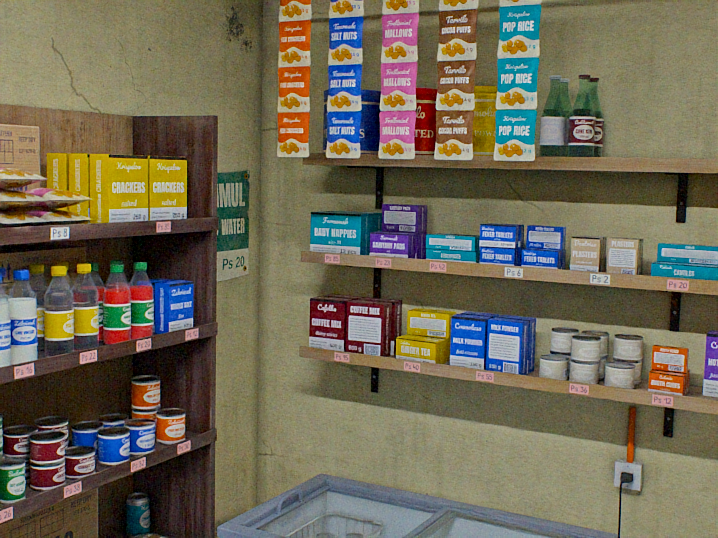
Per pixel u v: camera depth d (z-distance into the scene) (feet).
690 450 8.231
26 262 7.004
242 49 9.760
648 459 8.416
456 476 9.355
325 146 9.096
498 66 6.990
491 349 8.394
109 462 7.315
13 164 6.928
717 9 7.838
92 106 7.971
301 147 7.863
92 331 6.978
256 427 10.484
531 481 8.974
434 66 9.118
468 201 9.059
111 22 8.095
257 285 10.304
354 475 9.935
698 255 7.642
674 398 7.570
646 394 7.676
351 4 7.517
